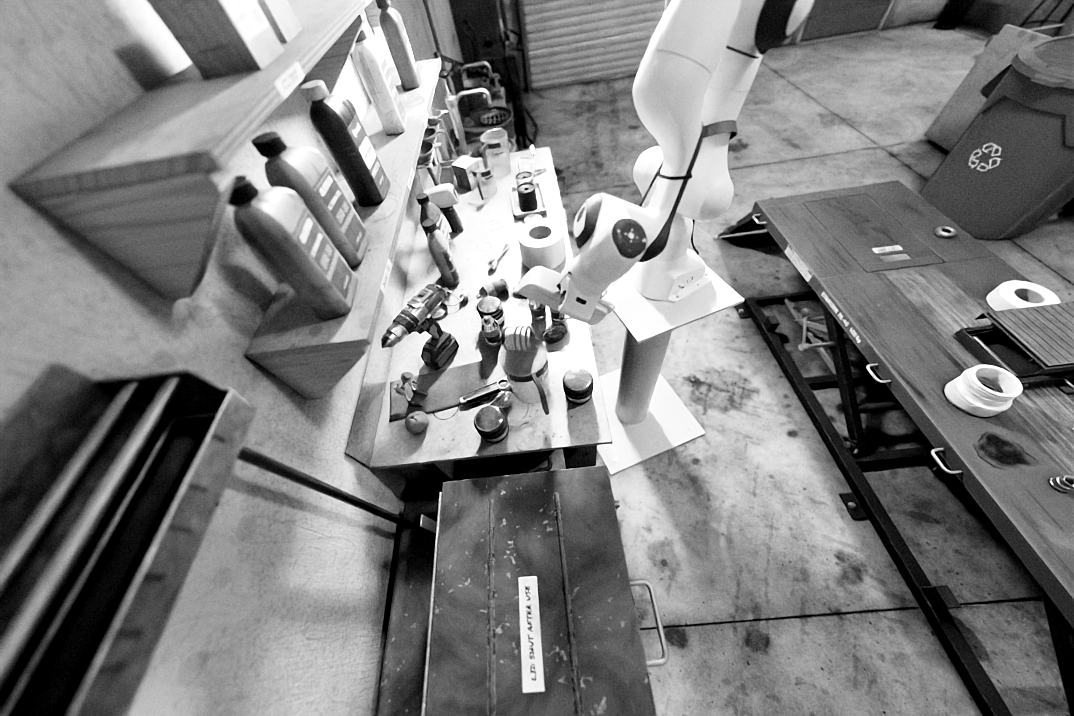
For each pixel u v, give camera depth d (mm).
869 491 1466
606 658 636
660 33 538
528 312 1152
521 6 3935
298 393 706
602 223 626
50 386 359
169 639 436
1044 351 1090
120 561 364
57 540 347
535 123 3952
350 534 806
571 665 636
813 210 1792
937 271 1478
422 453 912
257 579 563
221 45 464
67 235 393
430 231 1116
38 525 309
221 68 483
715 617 1341
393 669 791
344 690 721
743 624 1319
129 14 488
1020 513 971
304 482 596
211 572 496
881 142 2999
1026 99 1808
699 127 598
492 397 984
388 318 1128
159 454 433
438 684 643
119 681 289
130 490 407
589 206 653
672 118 573
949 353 1264
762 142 3223
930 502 1470
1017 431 1091
